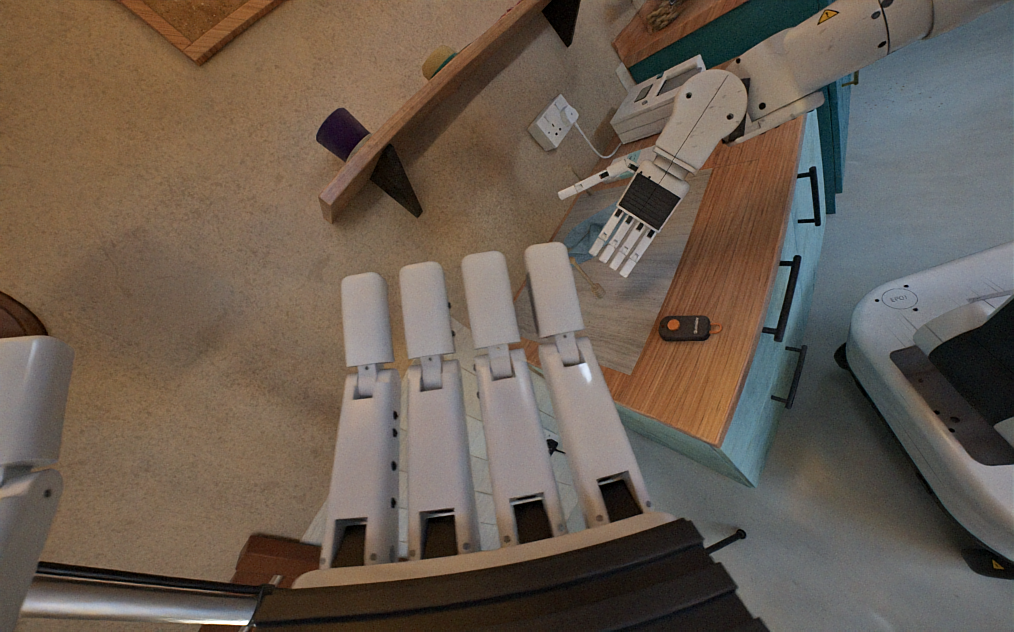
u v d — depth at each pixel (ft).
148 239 1.207
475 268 0.288
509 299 0.286
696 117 0.976
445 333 0.277
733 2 1.997
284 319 1.615
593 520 0.177
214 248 1.378
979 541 1.020
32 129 0.924
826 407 2.180
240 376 1.500
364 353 0.266
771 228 1.185
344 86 1.630
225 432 1.467
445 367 0.273
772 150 1.397
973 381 0.933
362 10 1.605
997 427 0.870
